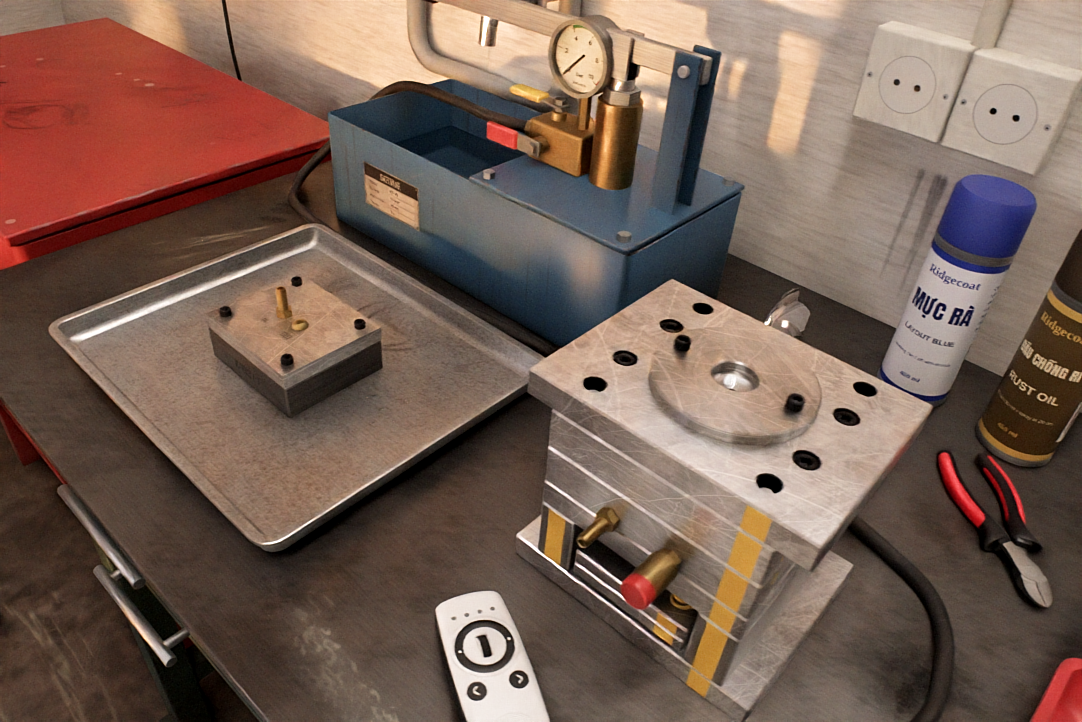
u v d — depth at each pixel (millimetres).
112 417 654
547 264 731
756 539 402
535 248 733
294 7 1320
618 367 475
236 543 561
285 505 587
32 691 1321
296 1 1309
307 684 481
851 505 397
